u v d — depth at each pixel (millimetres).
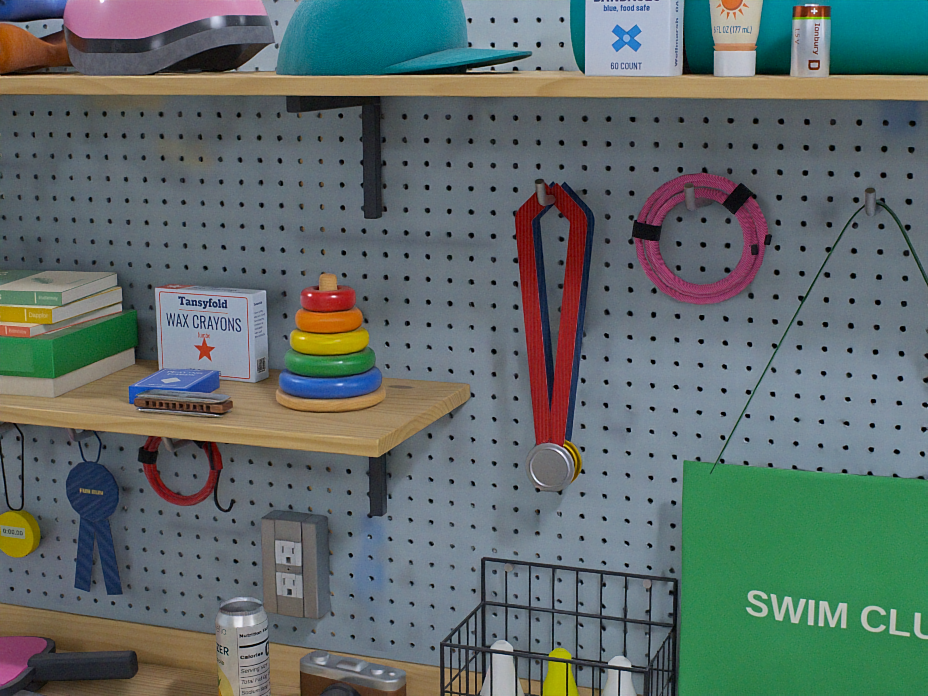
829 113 1513
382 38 1441
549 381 1630
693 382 1613
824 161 1524
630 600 1683
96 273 1778
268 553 1793
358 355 1580
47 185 1846
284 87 1449
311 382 1564
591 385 1653
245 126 1739
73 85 1529
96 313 1744
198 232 1786
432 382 1703
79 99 1808
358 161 1699
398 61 1446
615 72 1354
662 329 1614
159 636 1912
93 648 1951
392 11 1443
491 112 1635
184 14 1525
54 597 1958
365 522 1780
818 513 1540
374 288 1721
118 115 1794
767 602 1576
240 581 1855
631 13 1338
